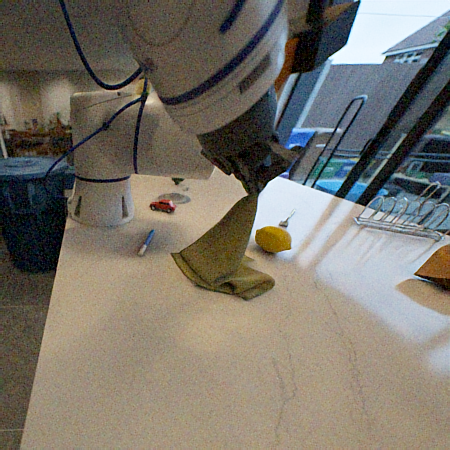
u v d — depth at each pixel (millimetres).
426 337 291
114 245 498
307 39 195
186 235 534
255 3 134
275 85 220
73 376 252
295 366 260
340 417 216
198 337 294
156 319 320
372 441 201
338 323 311
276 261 439
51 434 207
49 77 8673
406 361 264
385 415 217
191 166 442
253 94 177
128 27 152
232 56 152
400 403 226
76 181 572
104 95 422
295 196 766
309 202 716
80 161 519
